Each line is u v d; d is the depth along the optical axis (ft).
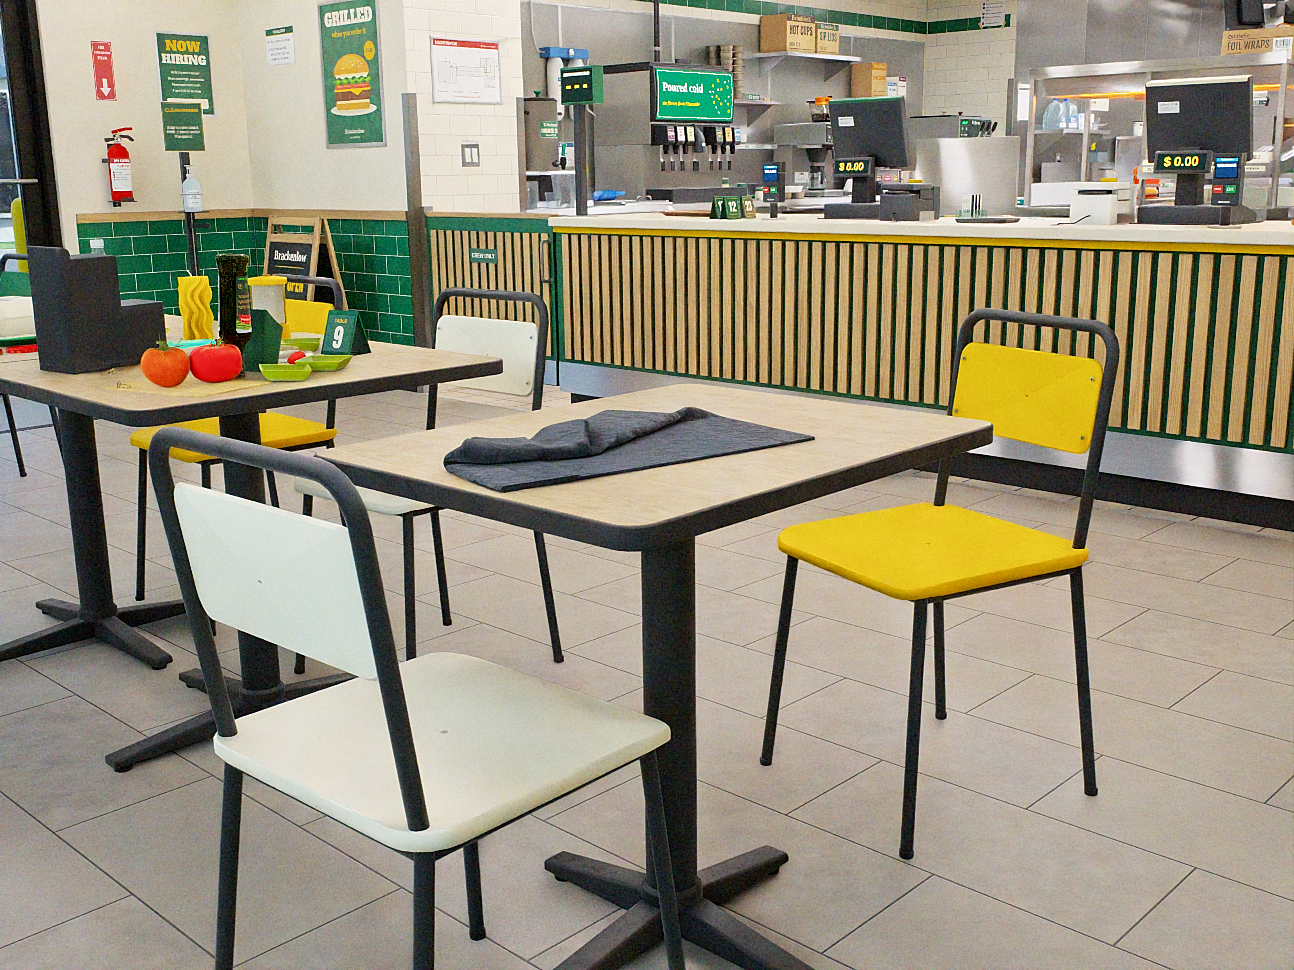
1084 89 21.004
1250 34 19.883
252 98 24.698
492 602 11.512
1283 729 8.706
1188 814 7.585
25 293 15.726
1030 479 15.280
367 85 22.176
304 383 7.630
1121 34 39.220
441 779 4.773
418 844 4.348
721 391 7.152
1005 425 8.006
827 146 31.354
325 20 22.678
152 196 23.877
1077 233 14.074
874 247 15.957
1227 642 10.303
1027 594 11.527
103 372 8.177
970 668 9.842
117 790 8.068
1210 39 43.823
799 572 12.248
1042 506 14.505
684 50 29.906
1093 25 37.903
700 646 10.376
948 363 15.528
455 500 5.038
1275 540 13.072
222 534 4.570
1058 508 14.411
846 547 7.634
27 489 15.969
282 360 8.513
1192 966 6.147
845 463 5.359
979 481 15.702
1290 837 7.310
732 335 17.781
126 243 23.631
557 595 11.679
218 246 24.905
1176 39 41.962
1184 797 7.789
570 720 5.268
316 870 7.105
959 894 6.783
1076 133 36.574
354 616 4.211
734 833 7.440
